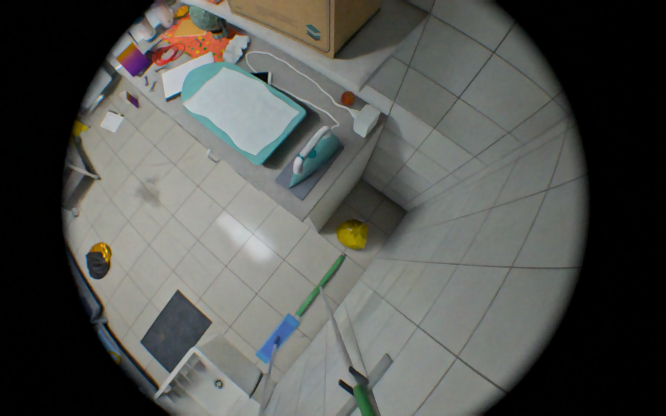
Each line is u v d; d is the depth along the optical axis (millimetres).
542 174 487
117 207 1894
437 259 746
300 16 449
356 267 1758
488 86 609
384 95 948
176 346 1631
